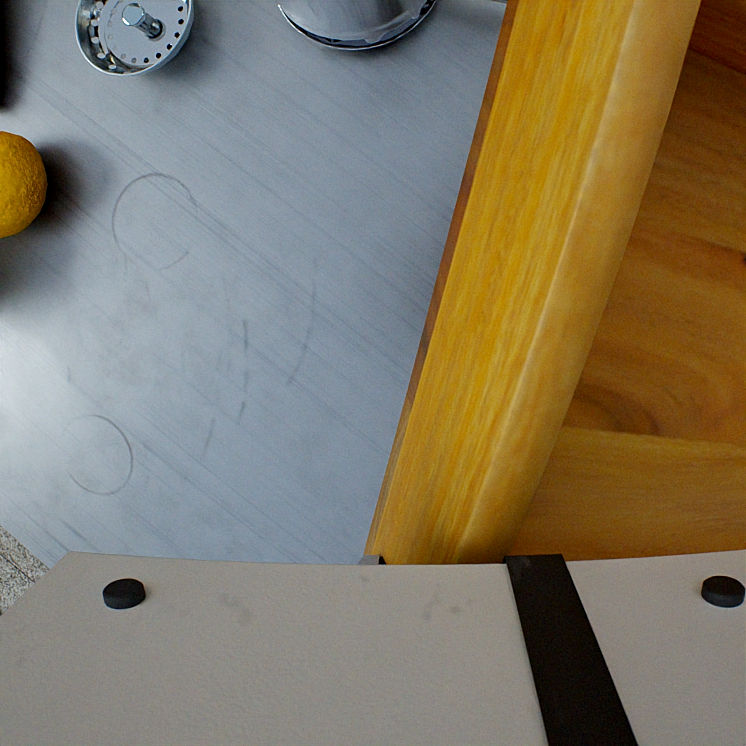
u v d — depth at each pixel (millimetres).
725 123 119
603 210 79
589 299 85
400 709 61
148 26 349
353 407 397
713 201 127
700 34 97
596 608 77
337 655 71
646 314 137
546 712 58
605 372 142
